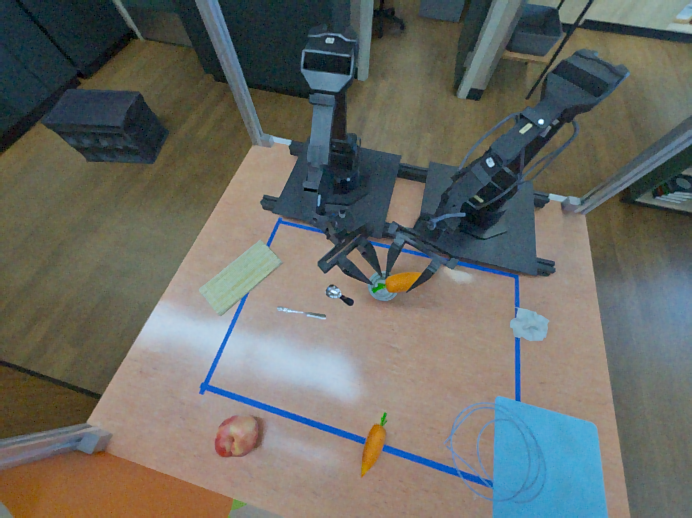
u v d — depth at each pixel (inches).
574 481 23.22
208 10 25.49
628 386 52.26
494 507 22.39
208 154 78.11
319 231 34.17
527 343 28.38
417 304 30.11
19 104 77.28
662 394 51.71
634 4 100.88
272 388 26.21
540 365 27.43
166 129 81.35
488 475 23.41
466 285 31.18
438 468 23.58
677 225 69.05
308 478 23.17
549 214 35.77
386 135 82.49
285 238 33.67
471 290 30.92
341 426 24.89
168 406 25.44
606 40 108.30
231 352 27.64
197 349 27.73
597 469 23.61
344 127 26.84
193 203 70.33
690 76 98.02
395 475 23.34
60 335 55.24
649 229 68.41
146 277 61.07
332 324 29.02
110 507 17.51
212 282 30.58
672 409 50.60
